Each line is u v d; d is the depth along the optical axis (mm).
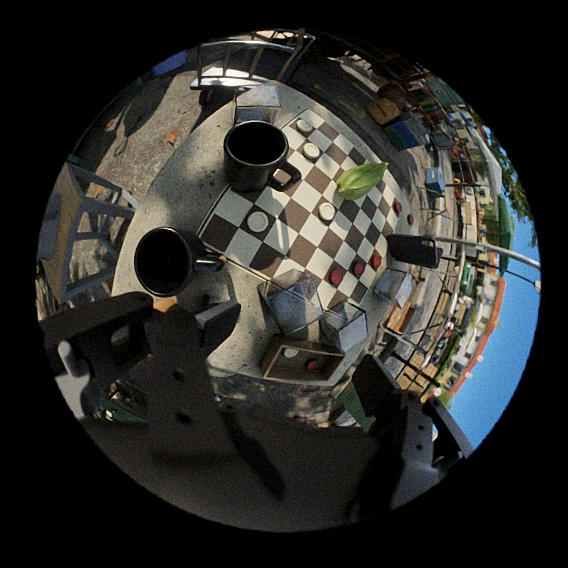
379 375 62
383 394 51
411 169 1366
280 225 275
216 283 260
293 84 643
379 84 781
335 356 386
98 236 437
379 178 276
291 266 301
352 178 241
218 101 553
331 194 293
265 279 289
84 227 394
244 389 1231
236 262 264
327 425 1950
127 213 360
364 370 77
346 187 248
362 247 352
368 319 426
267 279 291
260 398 1330
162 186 181
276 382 1333
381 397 51
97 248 522
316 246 309
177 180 189
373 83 771
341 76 662
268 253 280
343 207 309
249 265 273
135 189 576
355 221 328
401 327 1746
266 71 351
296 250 297
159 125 453
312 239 302
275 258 286
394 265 417
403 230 404
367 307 410
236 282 272
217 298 267
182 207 208
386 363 1878
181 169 186
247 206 247
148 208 182
